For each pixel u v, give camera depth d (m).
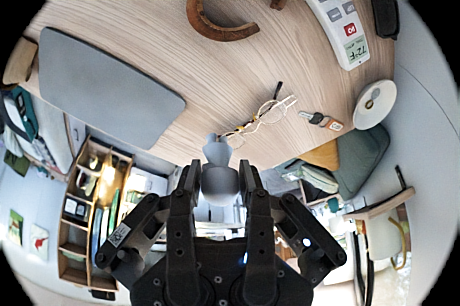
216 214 2.088
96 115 0.133
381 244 0.136
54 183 0.767
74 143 0.760
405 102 0.075
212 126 0.191
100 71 0.086
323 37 0.077
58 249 0.381
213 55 0.106
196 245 0.055
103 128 0.157
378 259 0.125
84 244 0.841
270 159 0.278
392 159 0.174
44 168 0.552
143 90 0.123
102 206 1.272
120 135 0.178
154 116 0.158
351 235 1.187
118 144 1.332
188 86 0.134
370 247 0.168
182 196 0.079
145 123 0.166
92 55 0.066
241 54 0.106
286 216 0.079
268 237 0.054
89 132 1.067
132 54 0.087
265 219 0.062
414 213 0.081
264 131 0.205
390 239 0.119
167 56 0.100
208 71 0.121
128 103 0.133
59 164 0.590
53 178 0.722
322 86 0.130
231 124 0.190
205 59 0.109
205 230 1.797
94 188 1.263
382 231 0.147
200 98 0.149
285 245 3.079
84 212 0.792
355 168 0.337
